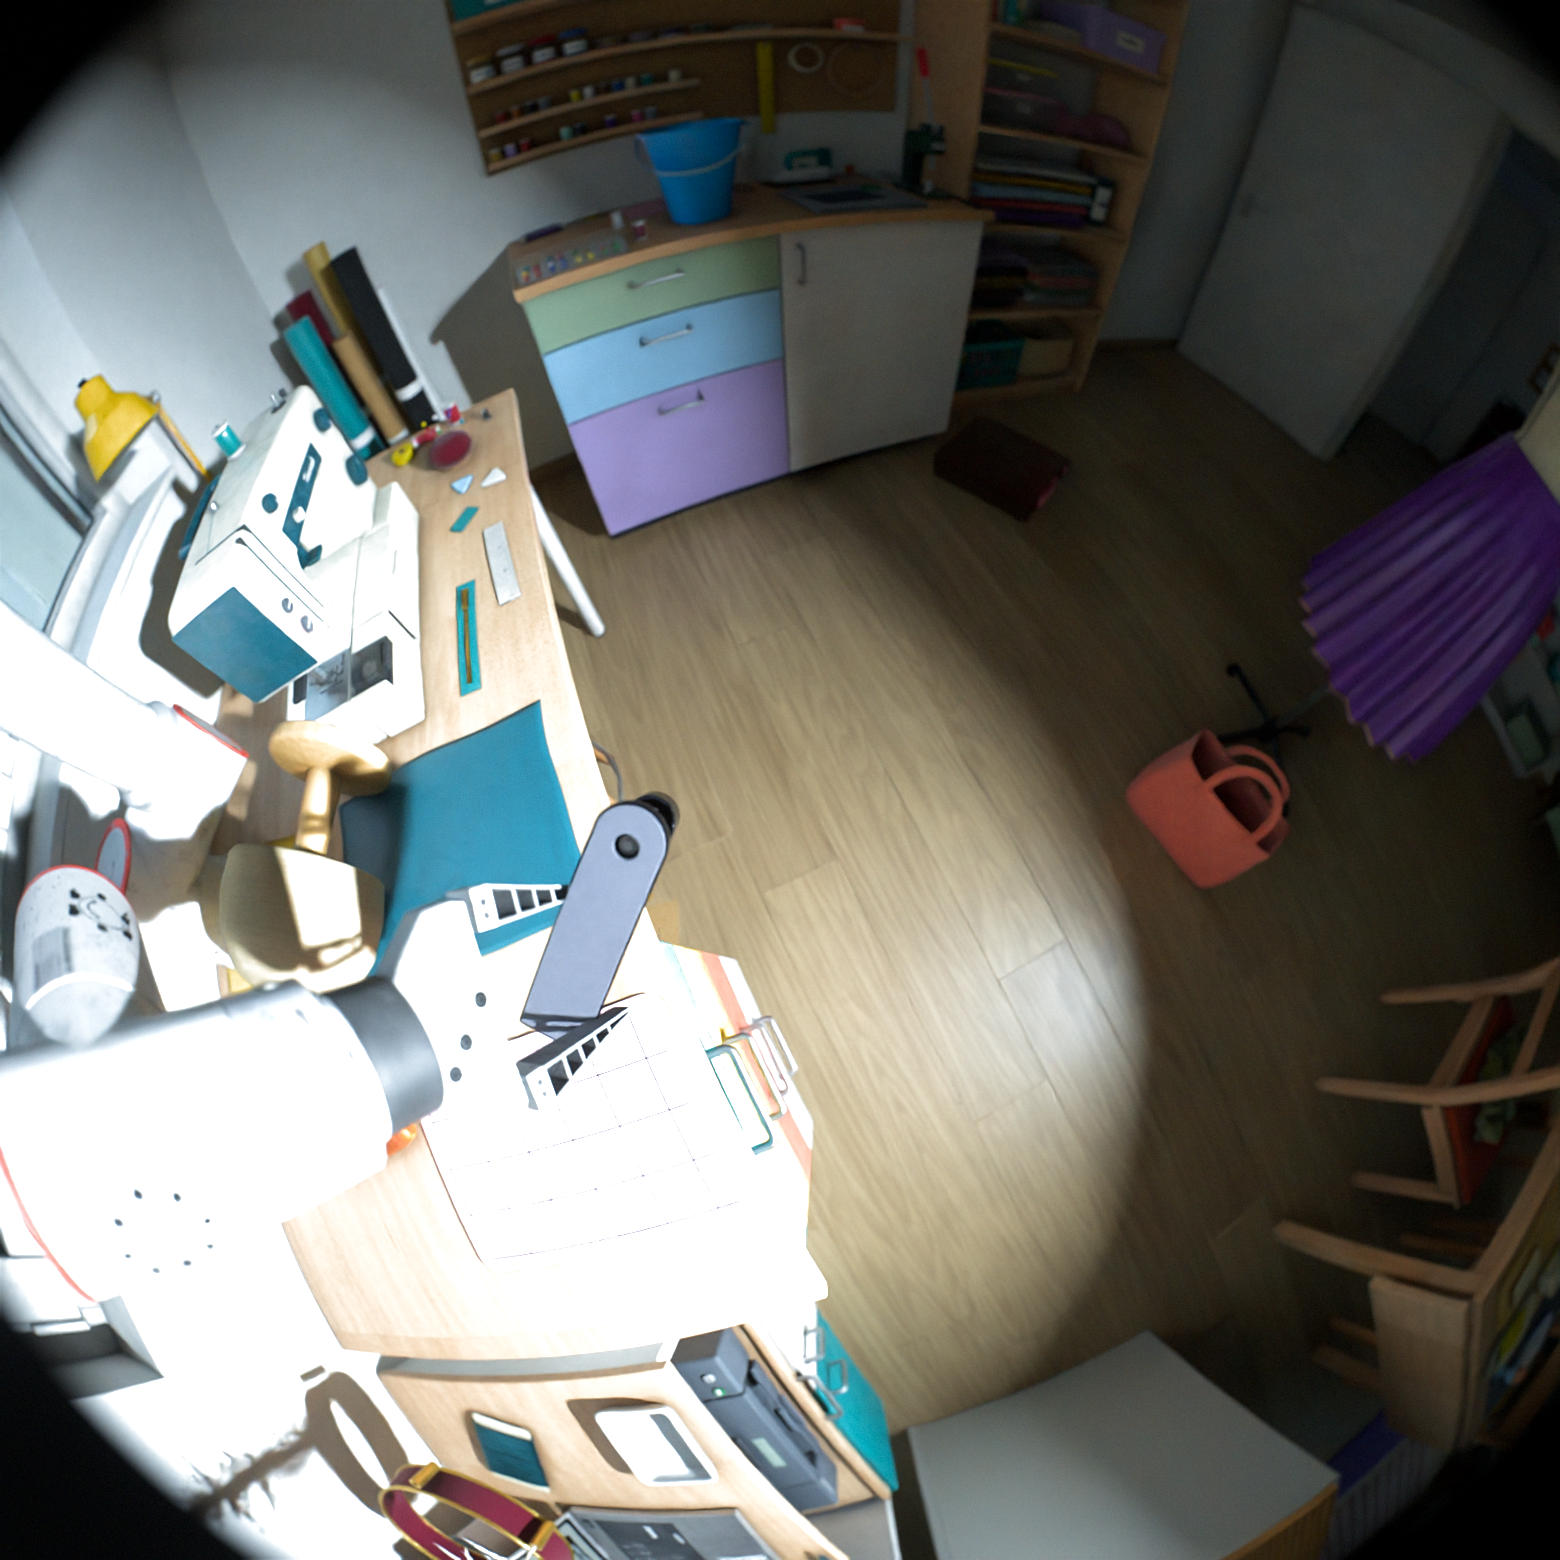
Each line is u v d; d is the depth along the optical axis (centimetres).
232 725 56.8
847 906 121.2
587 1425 26.1
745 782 133.1
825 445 162.9
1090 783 132.4
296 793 52.7
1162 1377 53.1
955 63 77.5
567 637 150.8
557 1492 19.2
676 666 146.3
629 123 85.5
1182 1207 86.9
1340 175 89.0
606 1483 21.4
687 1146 39.7
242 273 59.5
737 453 151.9
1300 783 131.1
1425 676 65.2
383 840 50.6
